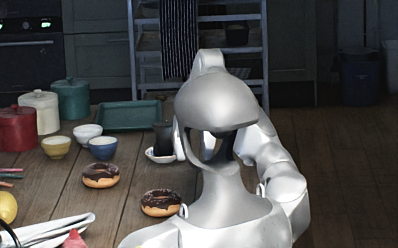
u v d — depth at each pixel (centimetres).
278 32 655.7
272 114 657.0
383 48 692.2
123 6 655.6
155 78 664.7
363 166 559.8
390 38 713.8
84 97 353.8
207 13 655.1
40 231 238.4
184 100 168.3
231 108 163.6
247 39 504.1
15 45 663.2
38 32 663.0
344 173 551.1
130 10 487.2
